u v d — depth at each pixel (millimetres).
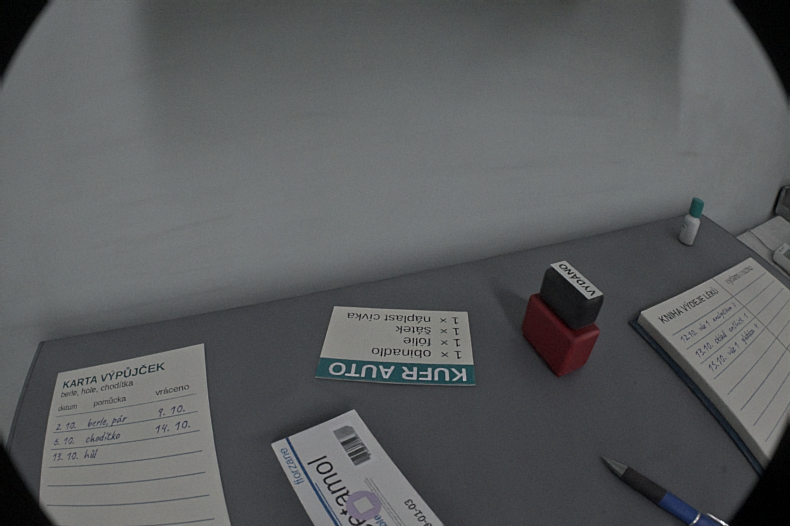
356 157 291
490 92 295
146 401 213
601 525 145
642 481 155
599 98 332
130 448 179
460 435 208
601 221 430
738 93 416
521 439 202
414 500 149
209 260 292
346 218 316
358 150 288
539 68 296
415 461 194
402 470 189
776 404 162
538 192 370
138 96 206
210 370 245
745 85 414
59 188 210
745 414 166
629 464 174
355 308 304
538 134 333
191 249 282
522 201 369
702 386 205
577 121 339
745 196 607
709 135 435
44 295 242
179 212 263
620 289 323
